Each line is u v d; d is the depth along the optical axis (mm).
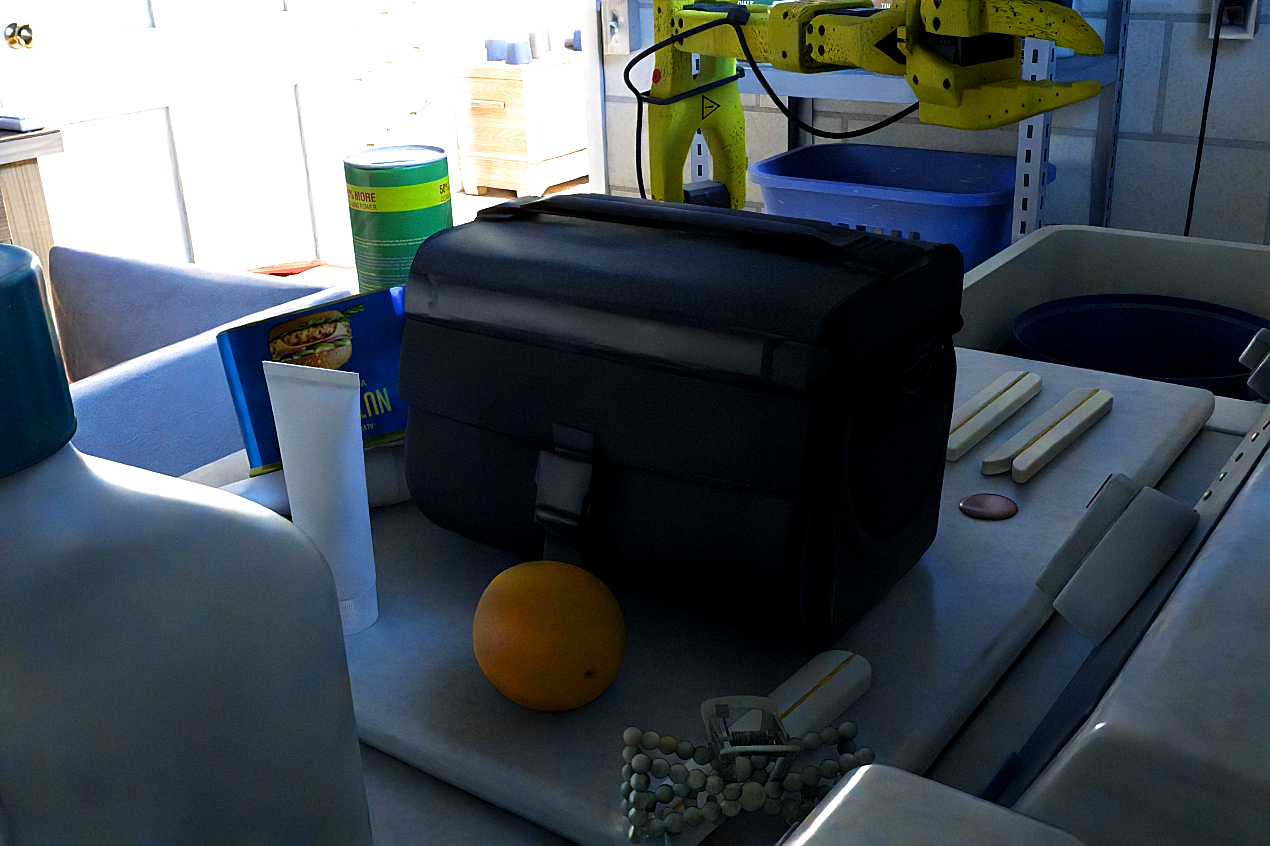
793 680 575
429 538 734
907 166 2559
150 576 303
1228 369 1468
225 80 3256
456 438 664
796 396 547
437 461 672
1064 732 345
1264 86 2197
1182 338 1505
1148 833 308
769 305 559
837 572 588
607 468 610
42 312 283
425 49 5397
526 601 548
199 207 3271
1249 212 2275
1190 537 487
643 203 668
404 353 675
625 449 599
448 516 689
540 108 5608
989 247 2253
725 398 568
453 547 723
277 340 752
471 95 5684
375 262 838
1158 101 2305
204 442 1769
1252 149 2240
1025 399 879
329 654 344
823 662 587
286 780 333
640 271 602
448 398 660
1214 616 350
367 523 630
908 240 637
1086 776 312
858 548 597
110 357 2126
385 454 760
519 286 628
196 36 3168
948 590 658
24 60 2853
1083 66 2180
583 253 629
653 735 488
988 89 609
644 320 586
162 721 297
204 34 3184
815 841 275
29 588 279
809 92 2254
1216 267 1516
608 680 559
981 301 1435
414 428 680
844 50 667
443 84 5771
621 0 2827
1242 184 2267
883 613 640
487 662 554
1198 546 408
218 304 2033
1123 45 2285
